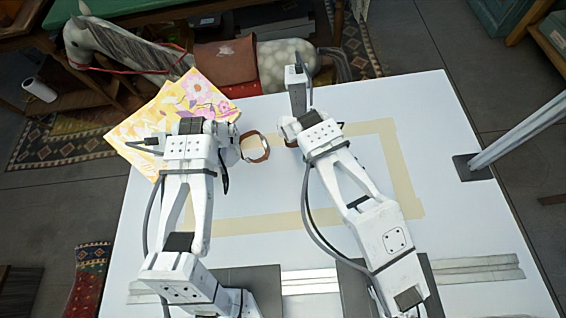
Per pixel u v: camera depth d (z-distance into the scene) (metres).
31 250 1.417
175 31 1.664
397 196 0.507
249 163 0.590
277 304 0.414
